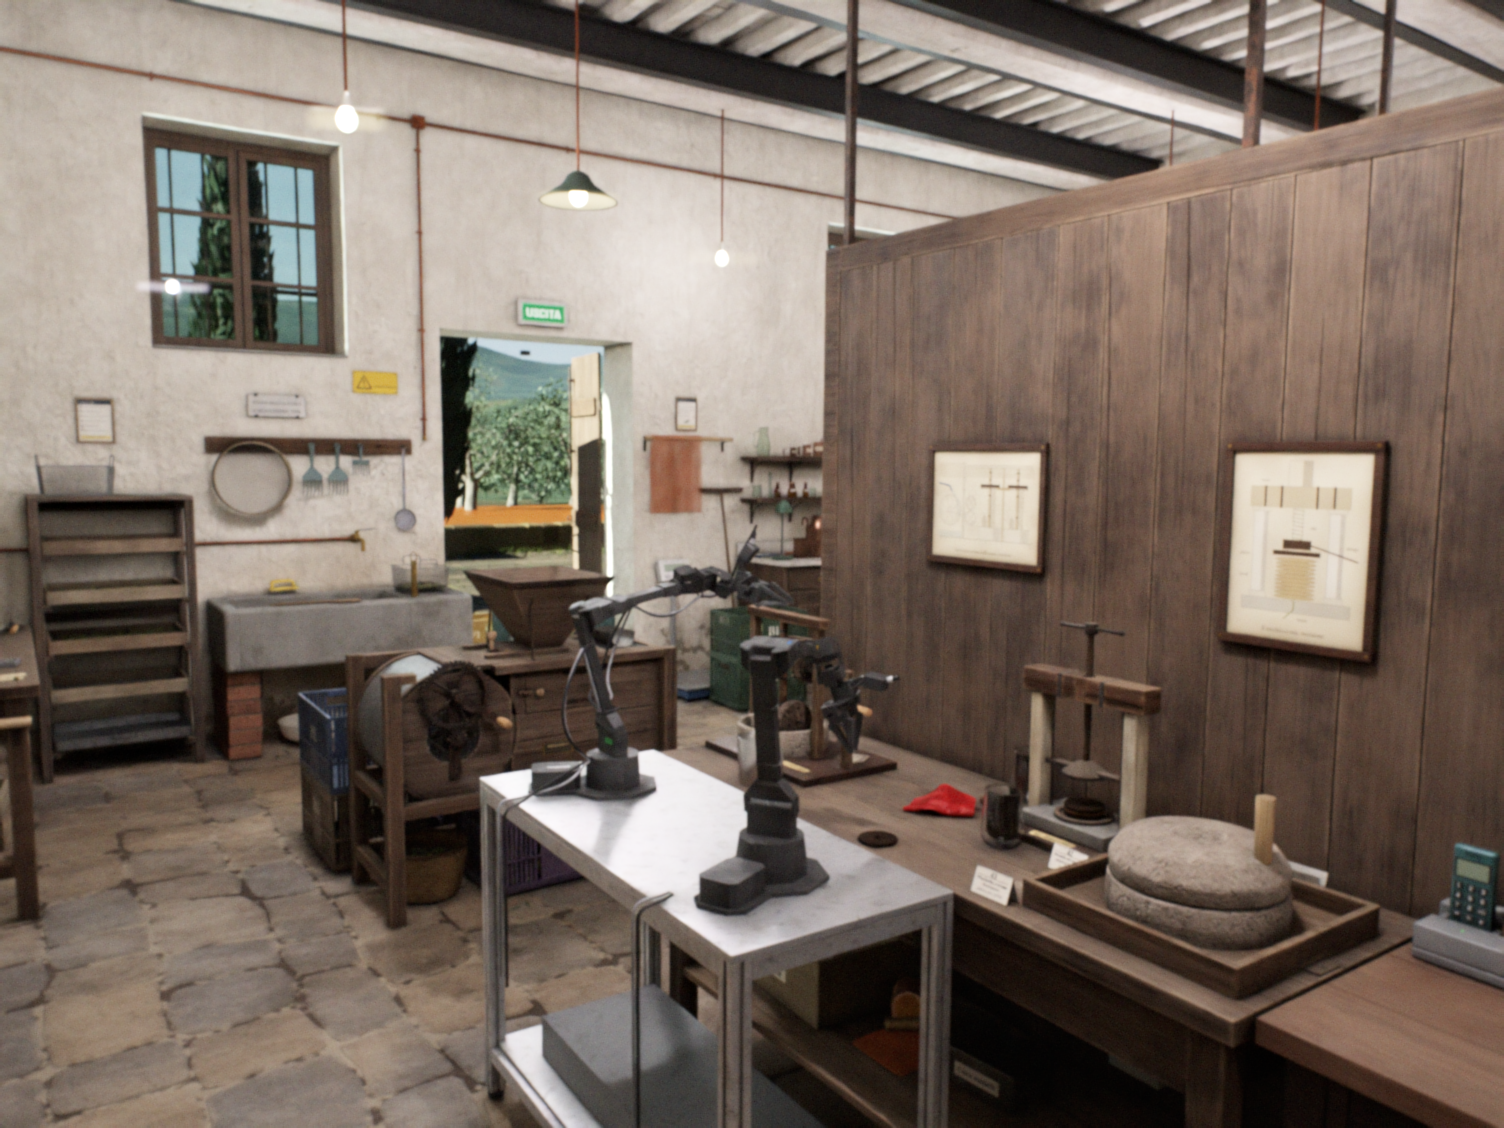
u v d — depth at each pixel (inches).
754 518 319.53
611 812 95.83
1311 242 80.19
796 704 115.32
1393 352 75.87
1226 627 86.88
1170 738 92.14
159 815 191.87
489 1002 106.76
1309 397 80.90
